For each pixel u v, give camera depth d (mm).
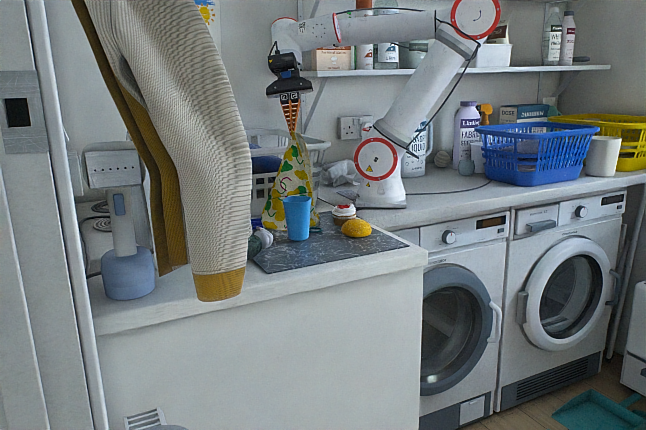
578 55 2427
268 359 1084
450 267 1693
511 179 1820
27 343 472
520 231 1820
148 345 962
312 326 1115
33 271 471
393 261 1149
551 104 2385
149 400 988
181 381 1008
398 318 1217
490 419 1992
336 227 1363
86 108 1651
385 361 1229
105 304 941
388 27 1443
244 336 1047
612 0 2245
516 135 1723
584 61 2189
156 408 903
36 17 439
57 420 511
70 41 1590
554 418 1988
